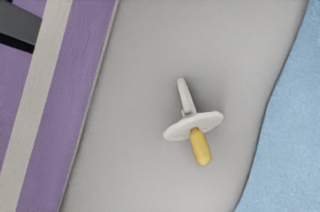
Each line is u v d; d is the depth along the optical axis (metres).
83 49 0.283
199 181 0.295
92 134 0.292
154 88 0.289
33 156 0.289
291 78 0.281
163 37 0.286
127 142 0.293
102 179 0.295
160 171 0.295
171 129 0.252
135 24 0.285
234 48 0.287
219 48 0.287
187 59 0.287
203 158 0.261
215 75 0.288
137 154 0.293
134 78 0.289
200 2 0.284
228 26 0.285
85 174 0.295
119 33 0.286
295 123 0.284
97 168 0.294
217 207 0.297
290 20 0.285
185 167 0.294
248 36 0.286
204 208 0.297
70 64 0.284
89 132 0.292
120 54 0.287
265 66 0.288
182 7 0.284
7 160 0.290
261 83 0.289
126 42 0.286
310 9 0.278
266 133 0.284
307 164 0.287
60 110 0.287
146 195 0.296
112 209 0.297
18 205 0.293
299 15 0.285
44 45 0.283
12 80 0.286
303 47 0.281
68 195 0.296
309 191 0.290
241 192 0.296
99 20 0.281
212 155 0.294
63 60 0.283
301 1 0.284
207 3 0.284
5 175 0.291
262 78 0.289
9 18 0.064
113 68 0.288
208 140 0.293
